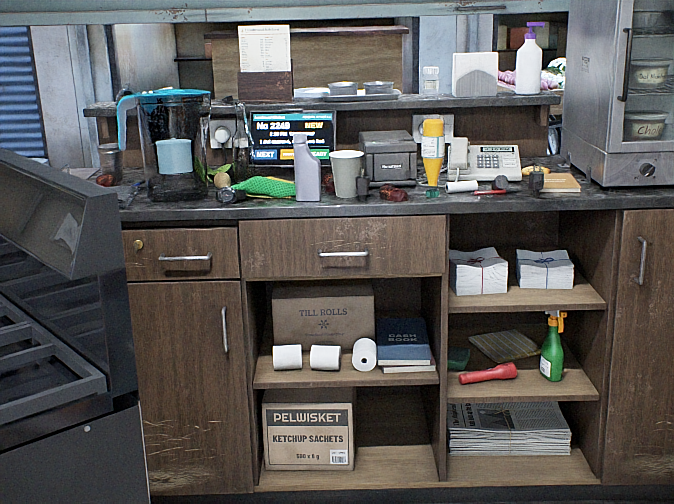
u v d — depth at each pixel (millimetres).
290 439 2374
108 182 2277
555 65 5357
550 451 2469
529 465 2401
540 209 2065
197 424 2254
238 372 2206
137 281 2141
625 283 2131
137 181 2380
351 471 2394
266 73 2408
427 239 2094
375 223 2080
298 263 2113
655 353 2191
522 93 2434
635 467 2297
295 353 2306
